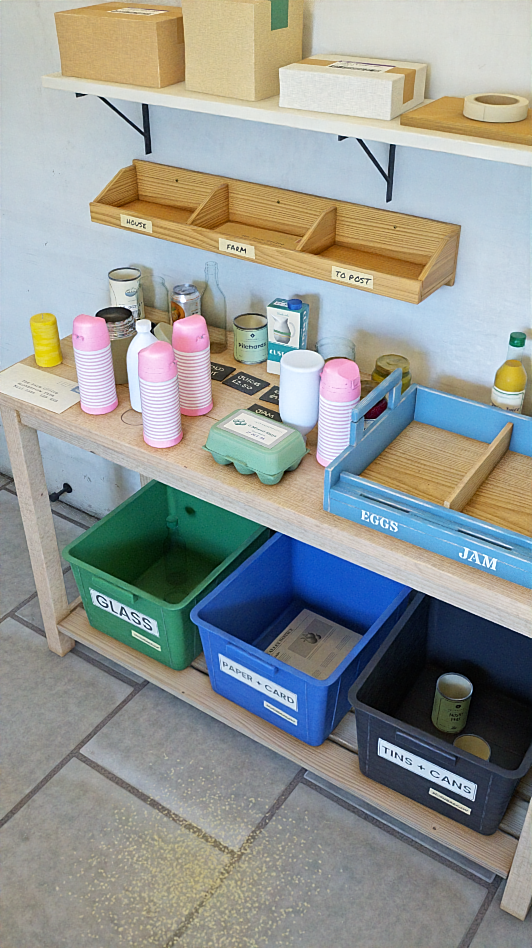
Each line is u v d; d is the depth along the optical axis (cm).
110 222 185.8
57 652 225.0
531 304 158.3
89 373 166.6
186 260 200.3
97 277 219.9
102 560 216.3
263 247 166.2
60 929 167.7
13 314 246.8
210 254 195.4
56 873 177.1
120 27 156.1
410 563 137.0
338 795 191.8
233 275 194.6
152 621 197.8
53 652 226.5
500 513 143.4
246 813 188.2
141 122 188.6
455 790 166.3
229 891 173.9
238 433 152.3
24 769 197.5
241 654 179.4
